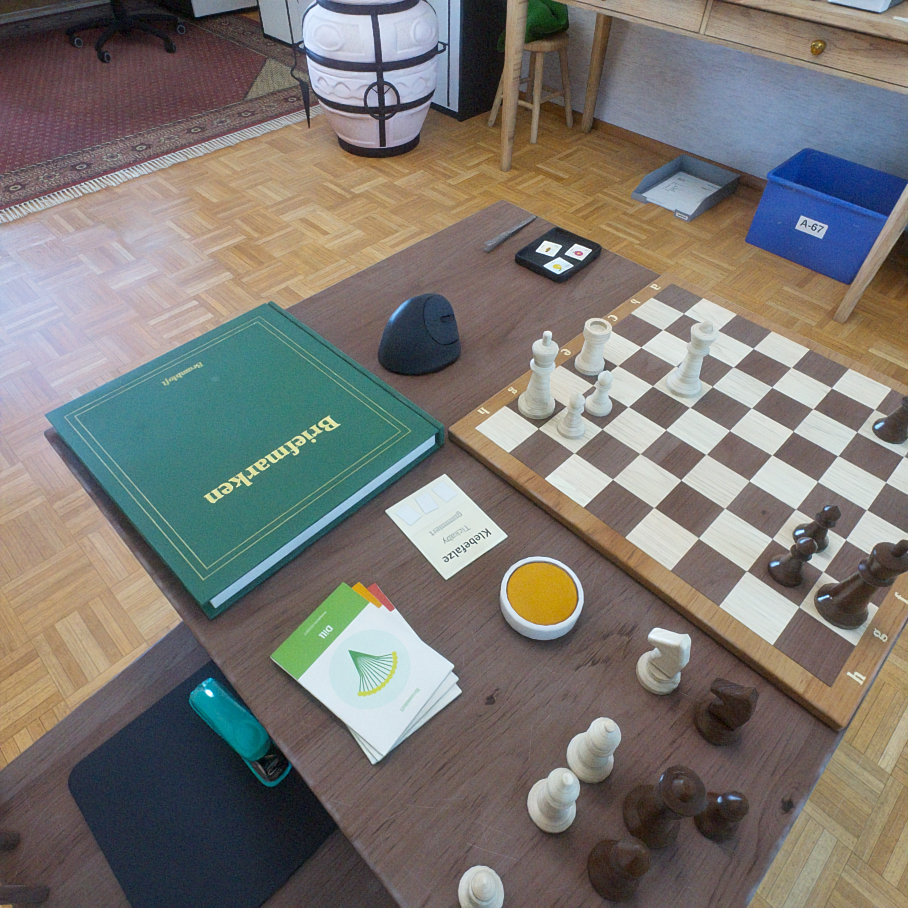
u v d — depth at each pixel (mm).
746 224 2268
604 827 404
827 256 2017
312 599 509
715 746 437
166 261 2079
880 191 2051
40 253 2105
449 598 511
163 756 653
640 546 529
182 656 728
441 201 2361
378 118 2374
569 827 404
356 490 549
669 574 512
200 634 489
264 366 655
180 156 2592
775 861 984
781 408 639
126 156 2568
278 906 574
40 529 1380
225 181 2452
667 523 544
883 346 1819
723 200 2384
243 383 638
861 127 2105
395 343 670
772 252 2137
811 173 2169
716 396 649
